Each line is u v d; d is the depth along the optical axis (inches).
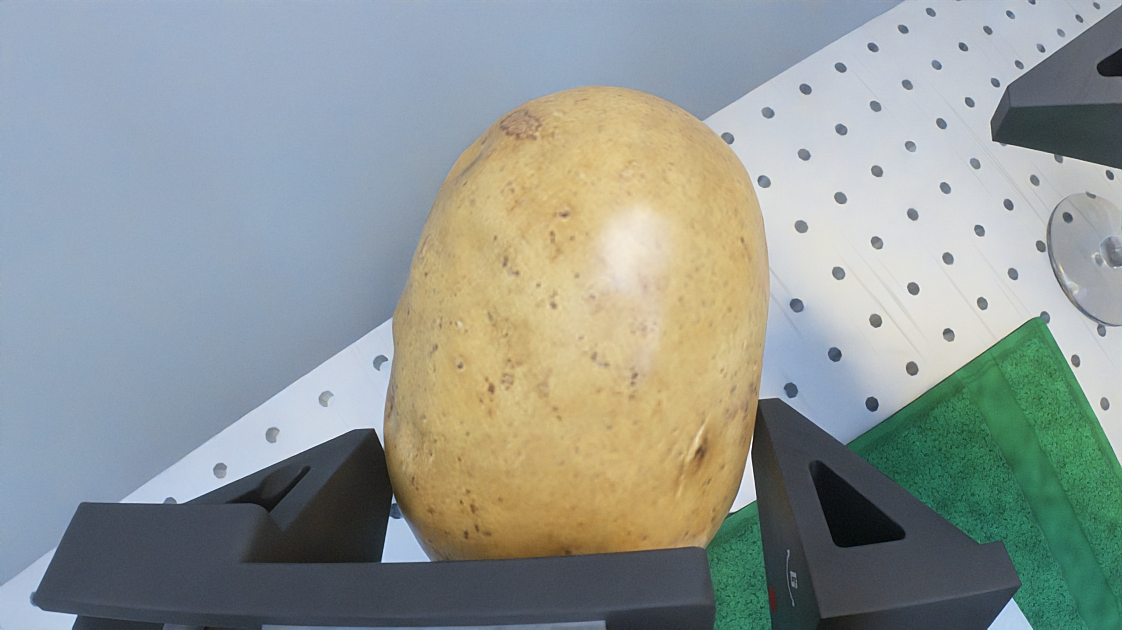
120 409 7.13
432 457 4.28
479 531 4.18
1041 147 4.54
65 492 7.83
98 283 5.16
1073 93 3.80
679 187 3.80
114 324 5.78
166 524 3.22
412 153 6.77
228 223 5.75
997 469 10.03
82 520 3.26
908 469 9.97
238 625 2.88
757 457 5.07
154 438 8.37
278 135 5.22
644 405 3.88
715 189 3.94
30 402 5.77
